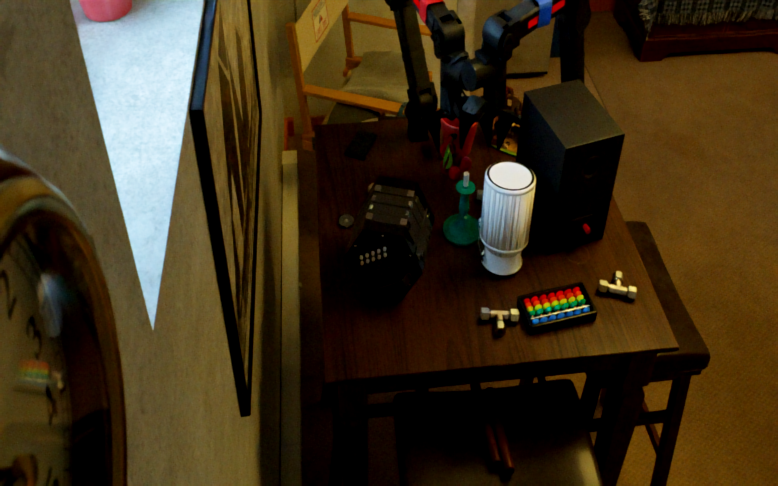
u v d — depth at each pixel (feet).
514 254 5.811
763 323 9.668
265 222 7.379
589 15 6.210
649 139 12.255
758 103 12.995
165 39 3.843
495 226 5.676
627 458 8.325
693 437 8.519
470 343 5.501
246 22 6.142
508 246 5.729
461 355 5.426
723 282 10.142
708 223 10.924
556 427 5.698
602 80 13.397
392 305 5.734
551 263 6.063
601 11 15.070
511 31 5.781
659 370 6.218
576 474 5.439
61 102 1.796
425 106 6.820
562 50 6.502
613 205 6.548
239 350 4.426
